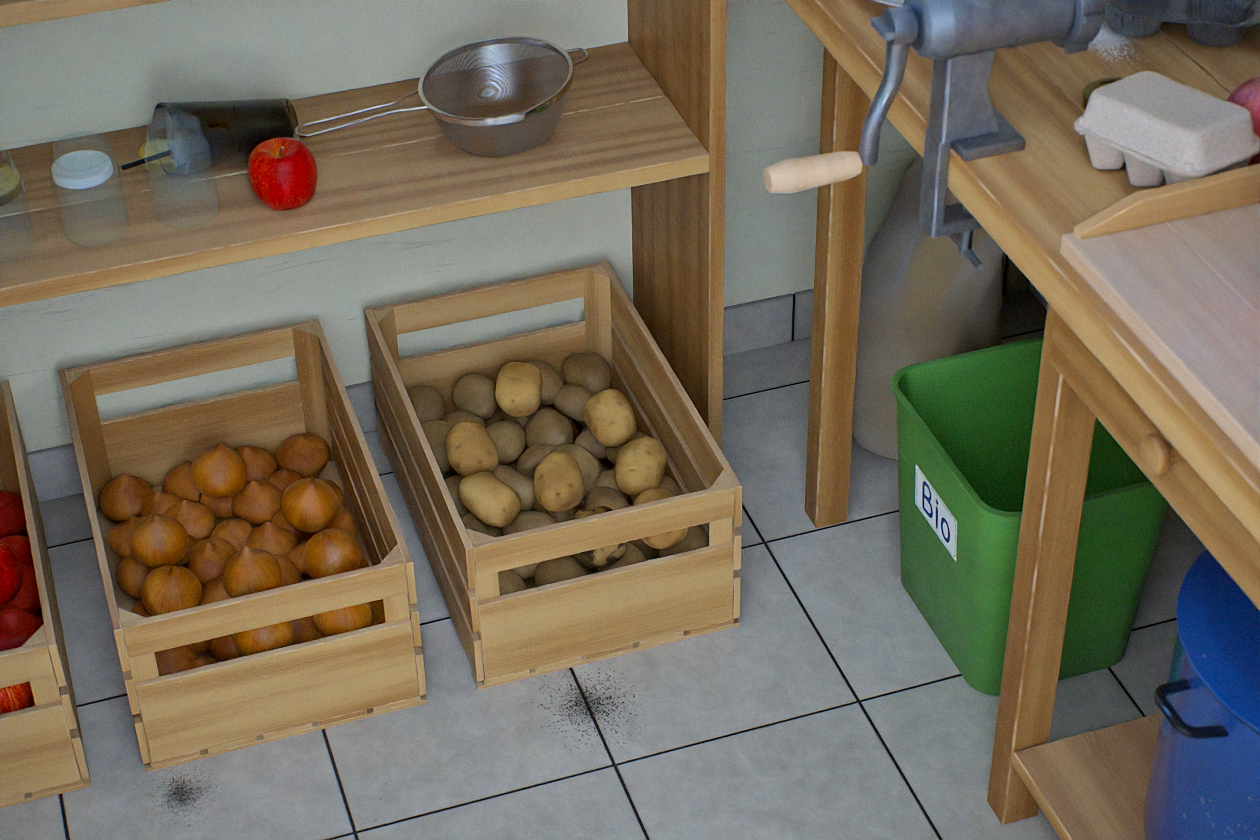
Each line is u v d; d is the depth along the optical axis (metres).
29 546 2.633
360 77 2.615
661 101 2.580
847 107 2.380
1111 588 2.440
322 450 2.802
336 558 2.535
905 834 2.342
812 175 1.897
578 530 2.432
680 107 2.549
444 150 2.497
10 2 2.109
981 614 2.421
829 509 2.735
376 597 2.392
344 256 2.756
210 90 2.560
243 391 2.782
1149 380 1.667
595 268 2.837
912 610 2.625
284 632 2.445
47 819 2.380
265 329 2.782
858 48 2.090
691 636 2.591
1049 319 1.973
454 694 2.524
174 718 2.399
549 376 2.837
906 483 2.538
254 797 2.401
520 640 2.503
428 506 2.594
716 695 2.515
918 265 2.673
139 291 2.688
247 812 2.383
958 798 2.382
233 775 2.428
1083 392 1.897
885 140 2.929
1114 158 1.883
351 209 2.398
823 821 2.359
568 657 2.544
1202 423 1.610
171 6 2.483
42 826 2.372
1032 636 2.177
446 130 2.533
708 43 2.399
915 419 2.437
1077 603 2.437
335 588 2.365
